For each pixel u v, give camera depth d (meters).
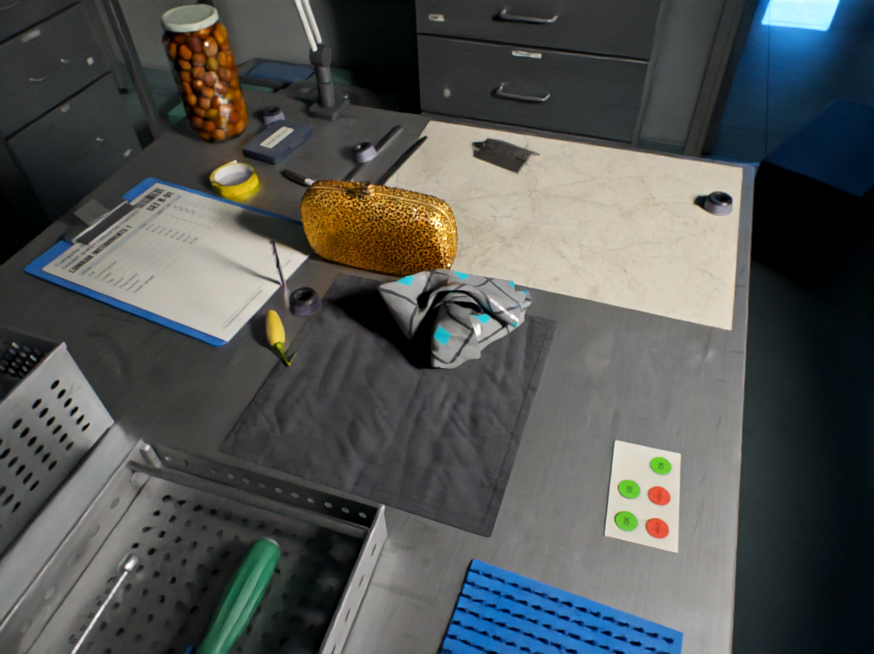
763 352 1.894
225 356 0.715
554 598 0.519
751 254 2.162
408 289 0.695
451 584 0.532
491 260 0.809
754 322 1.978
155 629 0.512
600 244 0.823
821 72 3.080
